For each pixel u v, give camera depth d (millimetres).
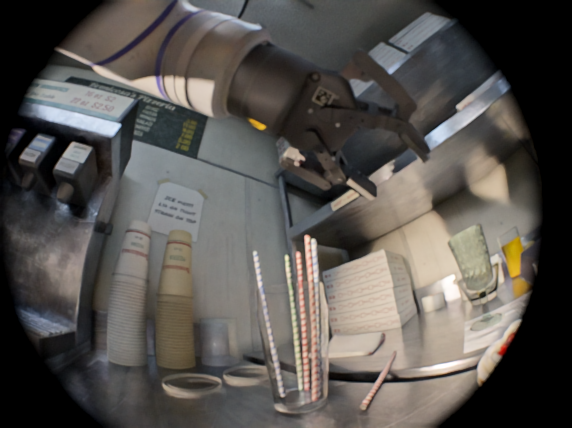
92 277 291
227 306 541
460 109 301
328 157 159
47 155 181
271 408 137
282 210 911
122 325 253
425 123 652
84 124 225
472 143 317
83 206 278
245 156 947
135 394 122
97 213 296
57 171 186
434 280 589
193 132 799
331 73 109
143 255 360
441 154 369
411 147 121
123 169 450
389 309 472
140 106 671
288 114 134
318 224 666
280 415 120
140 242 365
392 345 284
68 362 112
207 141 836
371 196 181
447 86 455
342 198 586
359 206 579
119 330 245
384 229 783
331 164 164
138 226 378
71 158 211
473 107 243
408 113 101
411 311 530
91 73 543
